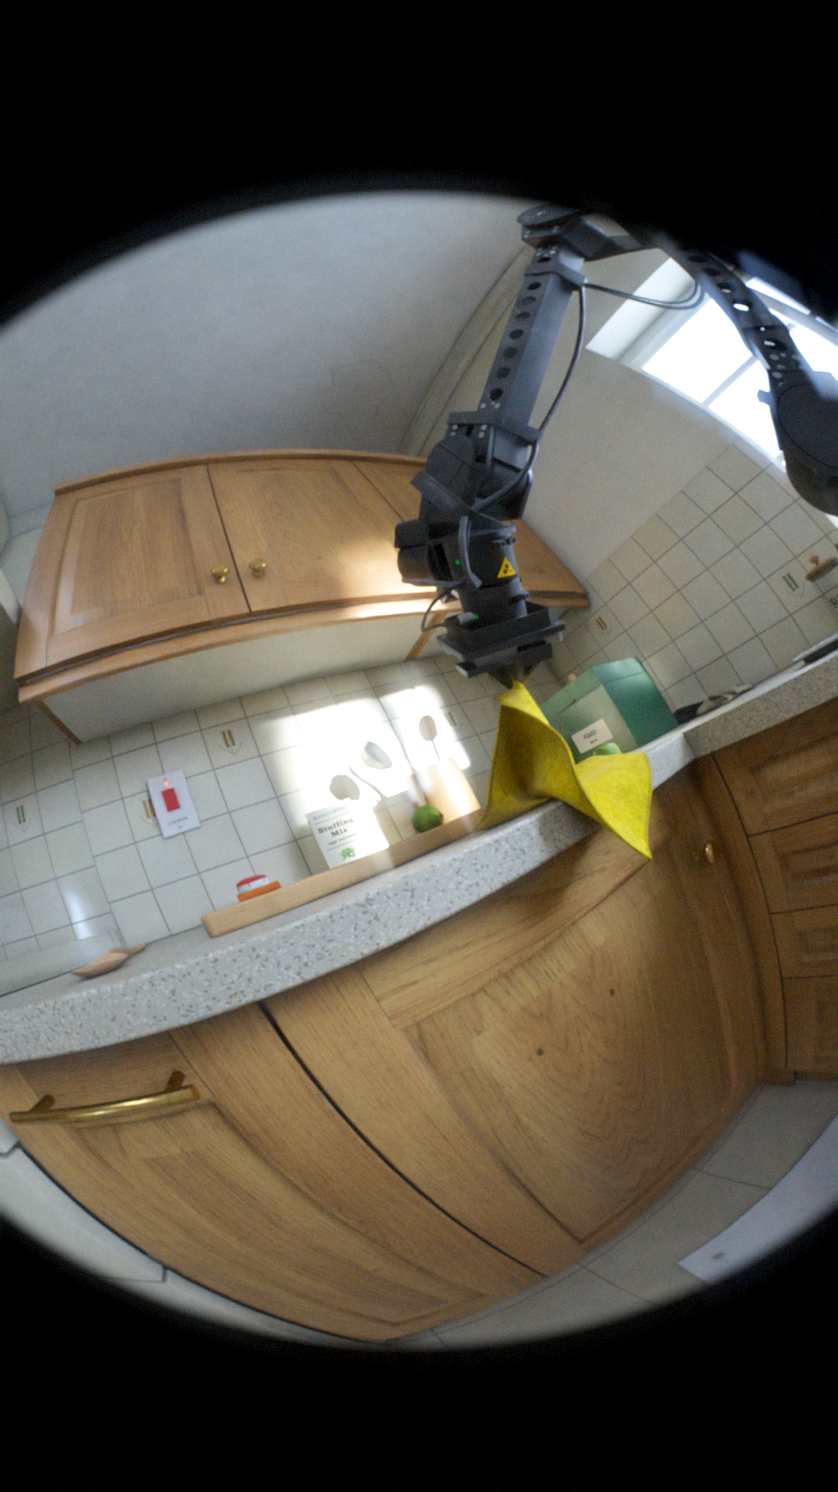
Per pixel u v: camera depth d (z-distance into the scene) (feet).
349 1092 0.658
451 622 1.051
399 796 3.032
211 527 2.110
